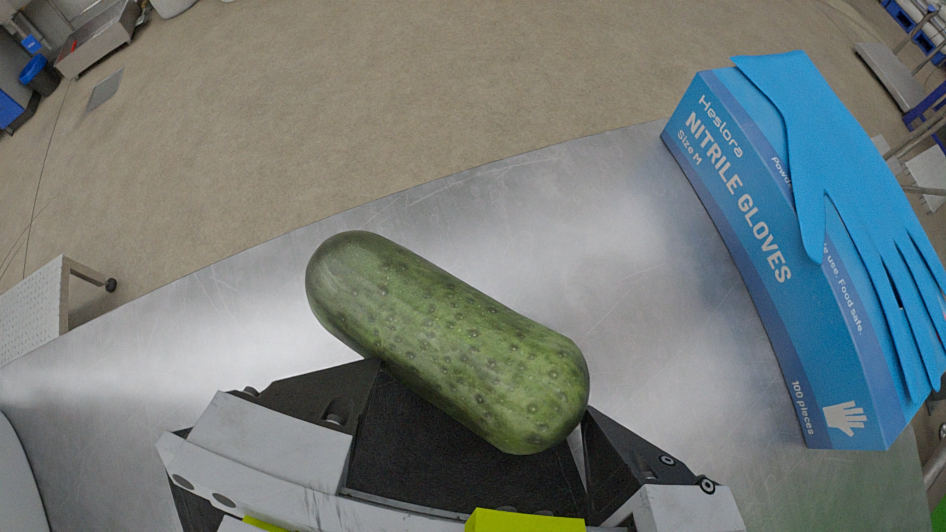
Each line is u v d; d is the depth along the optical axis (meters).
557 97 1.419
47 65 1.600
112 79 1.682
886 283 0.137
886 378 0.125
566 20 1.589
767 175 0.166
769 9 1.749
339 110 1.423
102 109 1.573
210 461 0.078
